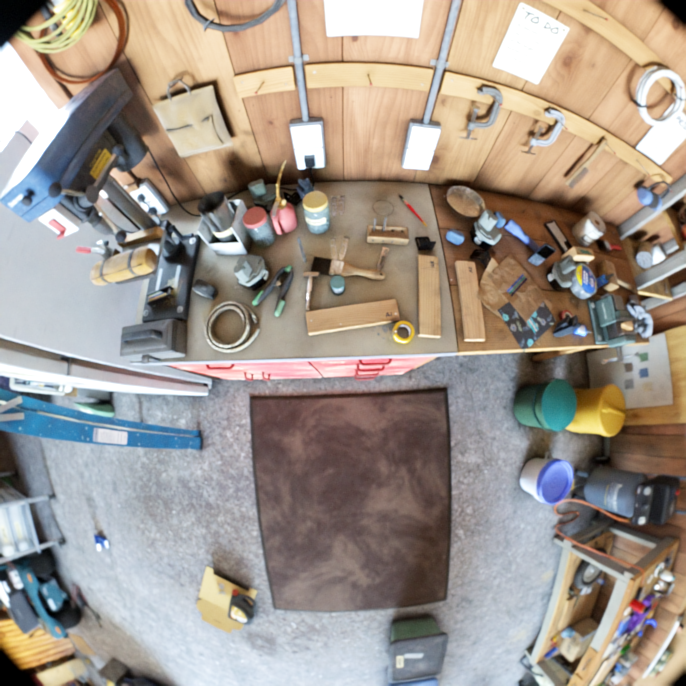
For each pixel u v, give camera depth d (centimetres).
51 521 126.9
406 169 82.2
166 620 119.6
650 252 83.4
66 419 61.4
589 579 107.7
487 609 132.0
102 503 140.0
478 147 68.6
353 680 114.5
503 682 104.9
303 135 62.6
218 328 75.9
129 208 51.0
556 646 96.7
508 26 25.6
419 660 101.0
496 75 41.1
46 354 46.3
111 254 56.1
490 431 161.4
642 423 116.9
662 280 93.2
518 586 135.7
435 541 145.8
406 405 163.5
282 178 83.9
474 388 166.8
